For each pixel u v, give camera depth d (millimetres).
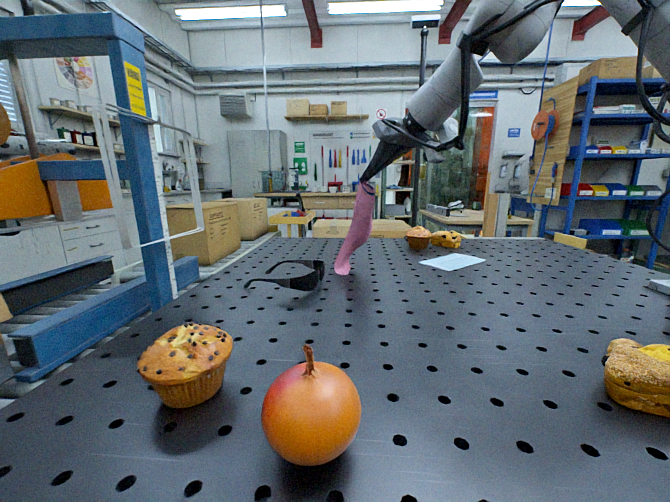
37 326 612
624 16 501
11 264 1918
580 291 578
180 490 207
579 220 3160
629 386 273
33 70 2588
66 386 314
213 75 5123
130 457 232
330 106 5139
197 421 267
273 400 214
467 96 431
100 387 313
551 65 4803
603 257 837
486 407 282
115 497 202
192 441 246
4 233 682
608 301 529
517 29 390
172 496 203
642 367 274
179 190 4067
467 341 399
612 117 2551
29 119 751
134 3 3774
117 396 299
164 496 203
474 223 1658
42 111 2668
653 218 3113
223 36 4969
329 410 203
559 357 361
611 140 2957
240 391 308
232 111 4910
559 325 442
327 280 654
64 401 292
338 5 3816
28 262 2020
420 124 514
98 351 380
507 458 229
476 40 410
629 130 2926
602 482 210
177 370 261
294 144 5322
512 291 581
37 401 292
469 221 1657
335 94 5088
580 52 4736
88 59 3124
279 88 5115
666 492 203
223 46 5006
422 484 210
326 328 438
